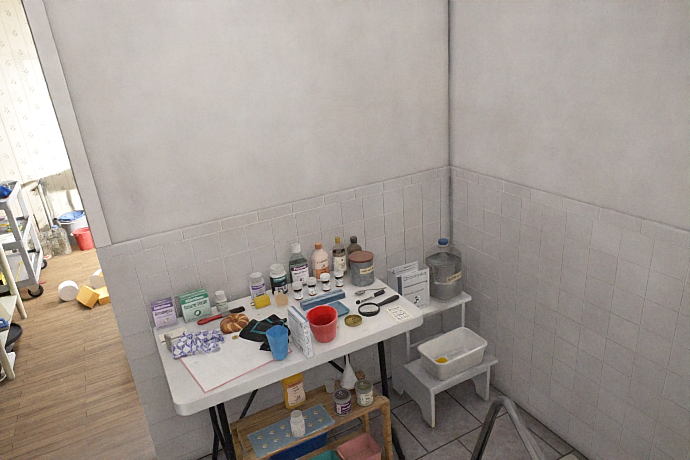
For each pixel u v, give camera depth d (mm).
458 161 2319
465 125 2215
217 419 2188
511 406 958
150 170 1751
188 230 1870
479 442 1062
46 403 2658
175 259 1881
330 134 2036
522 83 1871
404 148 2229
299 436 1739
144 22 1605
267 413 1871
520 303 2163
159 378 1999
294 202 2046
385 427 1937
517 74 1882
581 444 2040
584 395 1961
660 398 1662
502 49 1918
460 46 2121
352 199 2172
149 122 1702
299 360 1606
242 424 1828
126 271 1809
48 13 1481
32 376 2901
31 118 4798
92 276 3884
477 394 2439
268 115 1890
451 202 2429
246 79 1811
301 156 2005
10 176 4861
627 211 1614
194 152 1803
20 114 4747
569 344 1966
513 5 1820
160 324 1857
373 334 1717
